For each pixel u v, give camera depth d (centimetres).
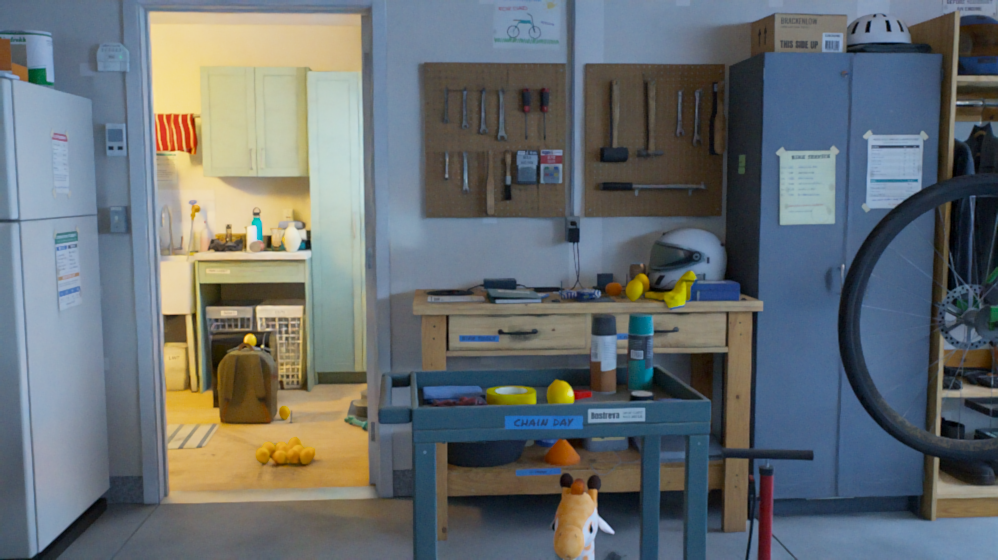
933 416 368.4
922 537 353.7
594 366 242.3
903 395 368.8
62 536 343.3
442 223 391.1
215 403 563.3
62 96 342.1
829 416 367.6
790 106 353.8
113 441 391.1
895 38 364.0
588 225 395.3
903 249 362.6
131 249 383.4
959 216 354.1
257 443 486.3
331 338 624.8
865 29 366.8
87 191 365.8
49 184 329.8
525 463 361.6
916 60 355.3
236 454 466.4
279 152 619.6
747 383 353.4
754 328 364.5
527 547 344.9
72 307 349.6
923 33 373.1
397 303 393.3
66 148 345.0
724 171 397.0
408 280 392.6
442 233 391.5
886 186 359.4
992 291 224.3
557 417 209.3
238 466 446.2
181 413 551.5
